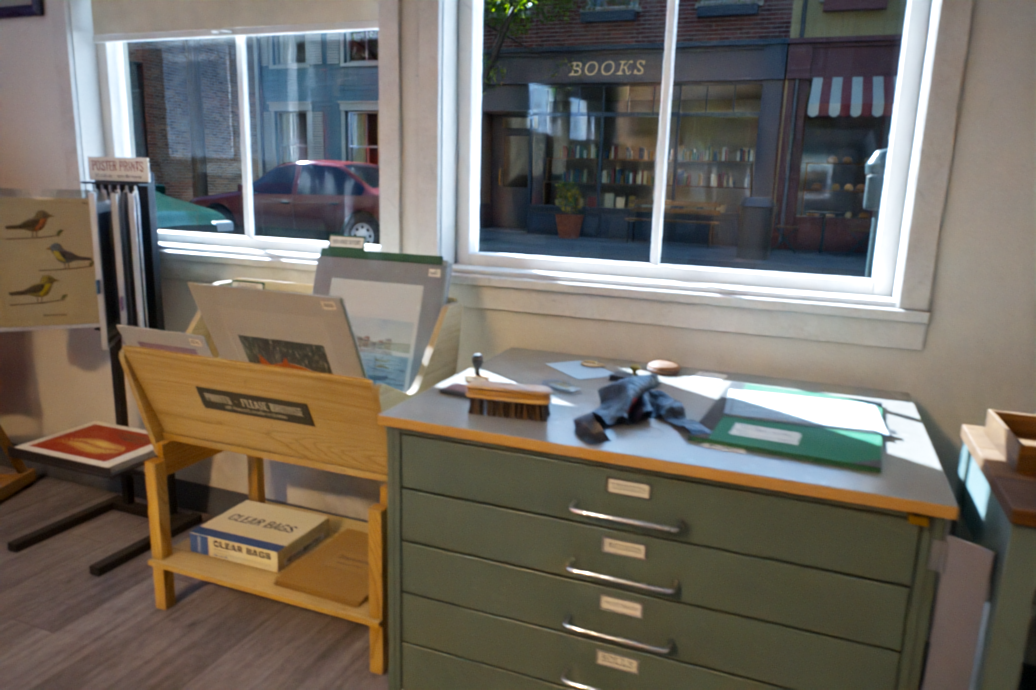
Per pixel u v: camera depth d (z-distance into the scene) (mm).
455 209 2250
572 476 1358
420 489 1485
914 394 1805
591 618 1399
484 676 1512
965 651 1137
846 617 1226
